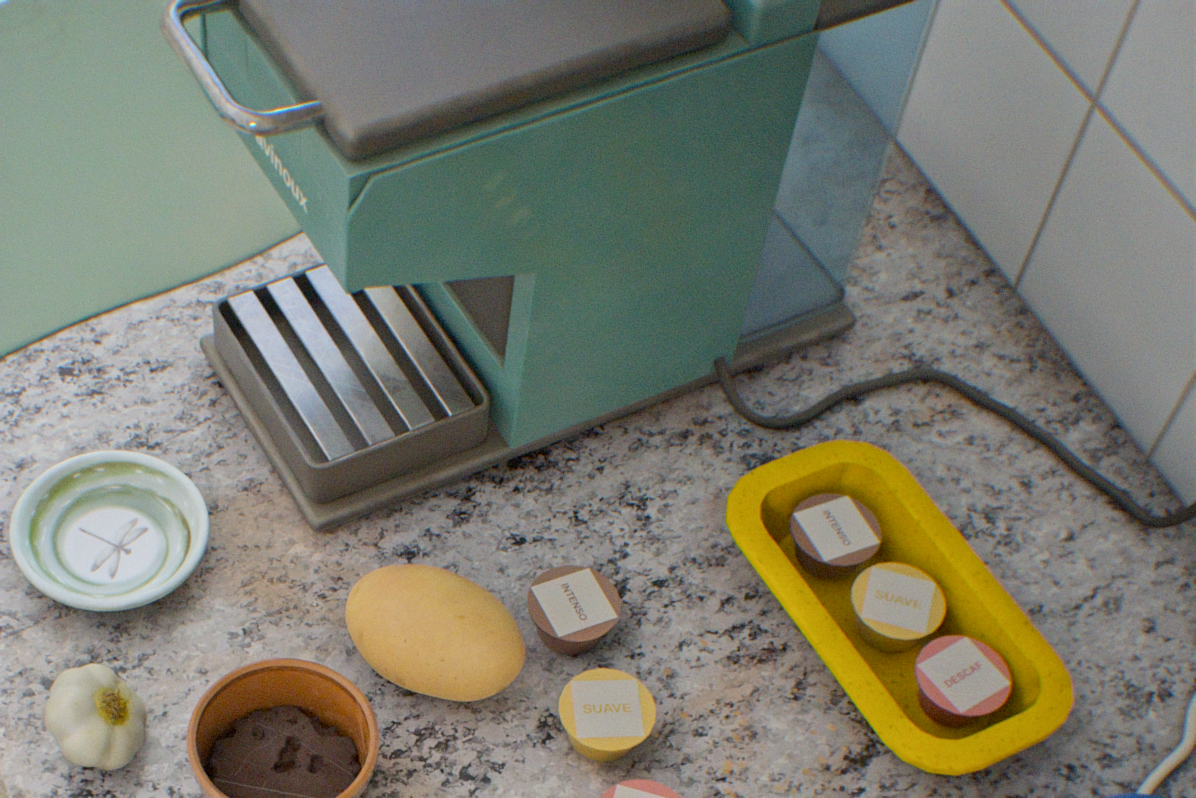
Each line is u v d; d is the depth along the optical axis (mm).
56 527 930
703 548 944
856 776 879
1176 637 923
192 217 1051
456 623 854
